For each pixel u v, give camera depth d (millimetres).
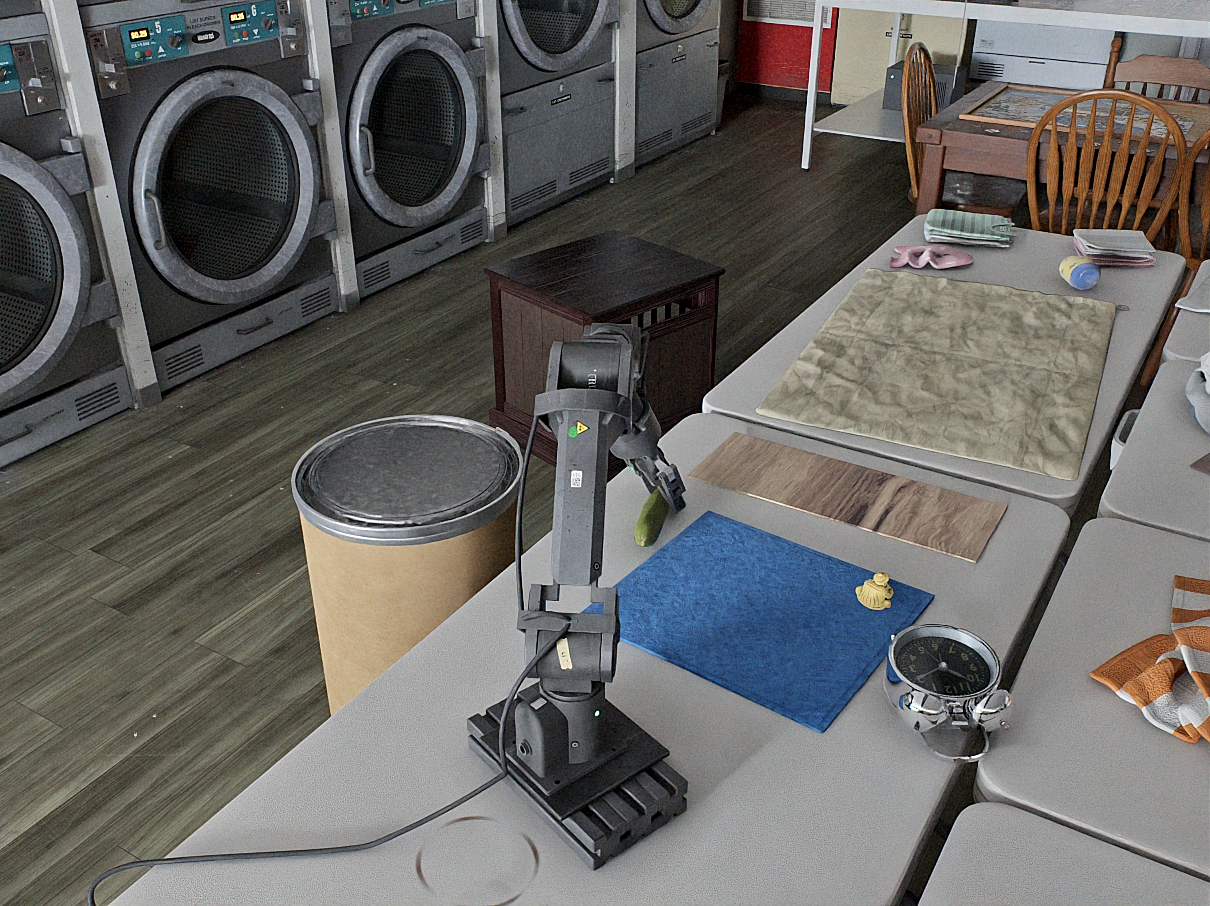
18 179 3186
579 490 1101
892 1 5580
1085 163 3694
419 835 1115
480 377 3971
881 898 1050
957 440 1795
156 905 1044
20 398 3401
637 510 1629
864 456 1764
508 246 5154
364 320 4412
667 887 1061
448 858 1090
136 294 3626
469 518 1982
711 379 3532
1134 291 2363
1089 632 1388
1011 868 1080
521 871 1077
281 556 3023
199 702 2531
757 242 5200
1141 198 3677
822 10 5799
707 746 1220
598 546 1097
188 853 1096
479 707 1273
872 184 5996
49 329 3394
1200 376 1909
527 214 5395
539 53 5084
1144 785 1171
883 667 1332
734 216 5530
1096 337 2140
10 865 2142
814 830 1120
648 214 5558
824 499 1649
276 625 2768
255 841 1108
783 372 2026
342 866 1082
